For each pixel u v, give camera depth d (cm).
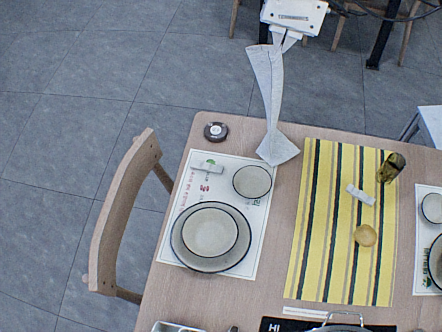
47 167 172.3
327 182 83.0
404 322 65.5
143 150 84.5
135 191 88.2
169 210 81.4
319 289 71.1
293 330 67.2
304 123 178.7
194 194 83.1
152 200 161.7
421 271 70.9
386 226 76.9
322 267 73.4
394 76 193.7
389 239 75.4
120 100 190.8
